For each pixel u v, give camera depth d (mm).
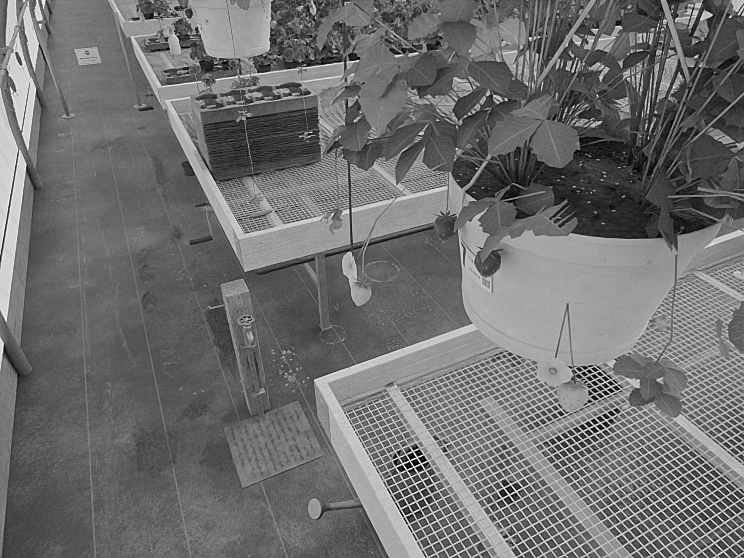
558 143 327
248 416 2302
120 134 5126
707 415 2275
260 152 2414
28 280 3155
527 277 472
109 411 2334
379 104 418
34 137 4850
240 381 2468
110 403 2371
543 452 2134
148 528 1895
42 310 2920
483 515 1113
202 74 3731
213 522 1911
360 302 443
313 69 3790
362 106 420
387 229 2144
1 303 2527
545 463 1250
